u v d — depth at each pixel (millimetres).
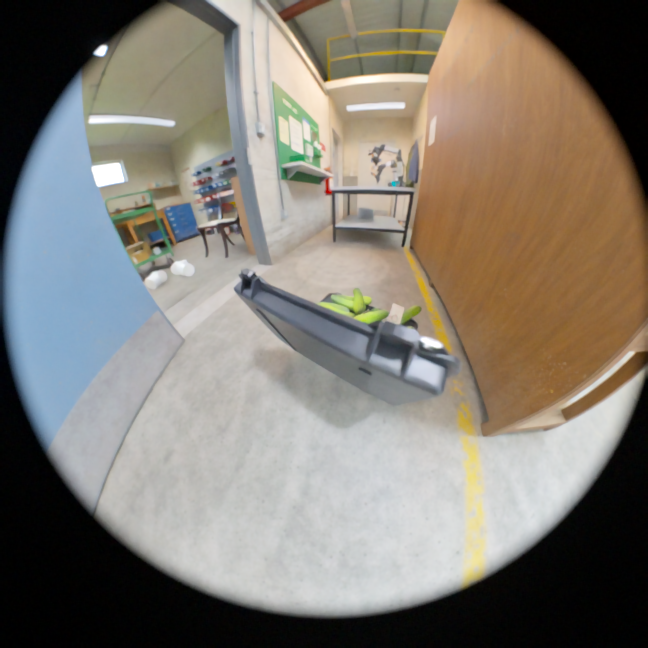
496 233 403
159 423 325
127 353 351
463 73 359
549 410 150
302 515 200
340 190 1664
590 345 98
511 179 306
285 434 373
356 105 2227
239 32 379
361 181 3711
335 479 275
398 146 2954
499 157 336
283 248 1613
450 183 740
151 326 475
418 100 1847
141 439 260
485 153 404
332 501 230
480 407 369
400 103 1999
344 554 123
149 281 1087
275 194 1320
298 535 159
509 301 335
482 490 175
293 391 492
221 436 345
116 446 192
